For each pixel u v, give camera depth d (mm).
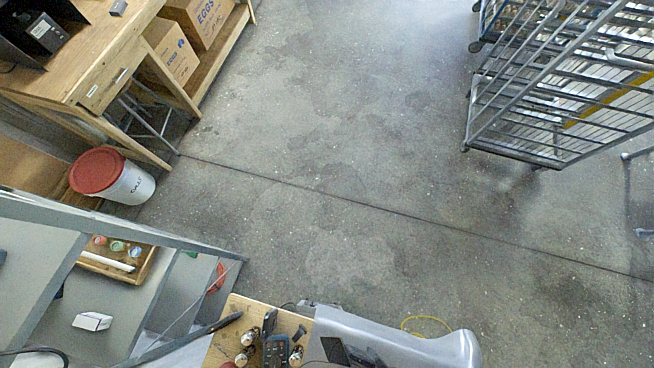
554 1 1816
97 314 763
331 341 631
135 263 823
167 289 1128
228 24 2224
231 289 1467
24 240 508
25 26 1087
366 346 689
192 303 1107
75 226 498
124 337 751
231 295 740
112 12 1269
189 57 1928
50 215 450
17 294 470
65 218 476
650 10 1096
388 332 746
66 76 1141
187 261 1174
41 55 1187
